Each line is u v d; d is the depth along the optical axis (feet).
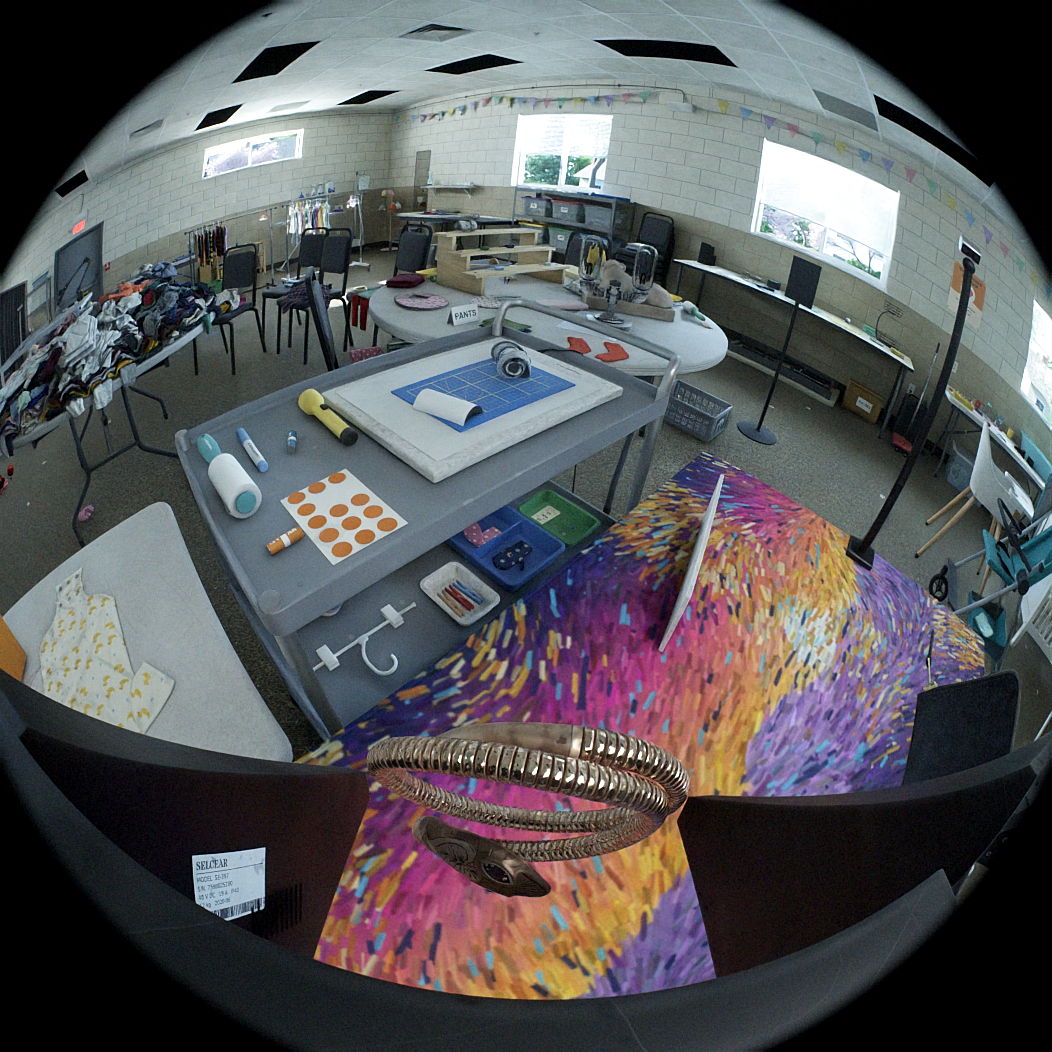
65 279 9.732
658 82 10.102
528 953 0.852
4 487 5.242
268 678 4.017
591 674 1.619
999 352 6.895
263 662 4.142
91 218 8.705
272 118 13.496
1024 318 5.157
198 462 1.995
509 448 2.267
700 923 0.908
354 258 20.909
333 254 9.248
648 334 5.174
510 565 3.215
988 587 5.947
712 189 11.845
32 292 7.187
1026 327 5.251
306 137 15.983
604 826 0.372
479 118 15.705
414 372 2.705
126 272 13.029
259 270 19.470
